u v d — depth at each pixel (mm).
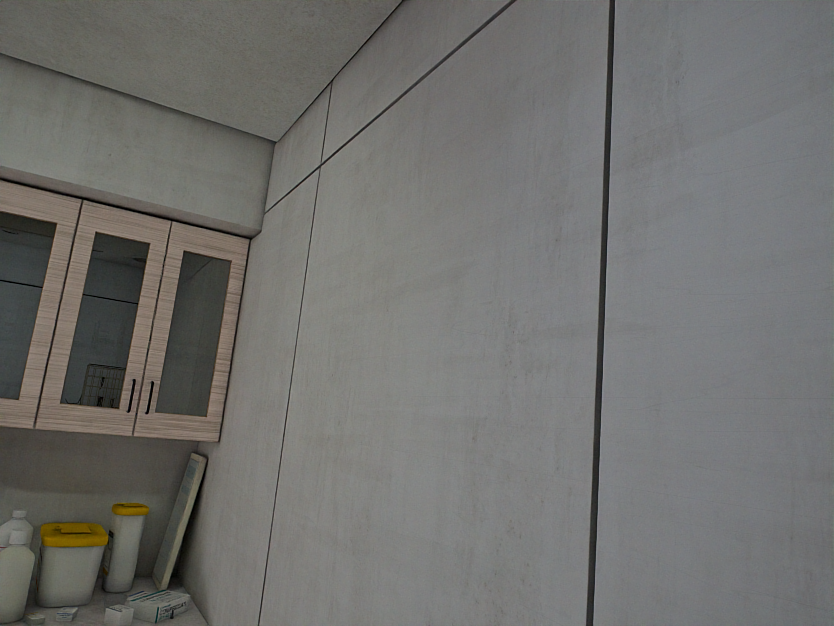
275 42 1520
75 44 1608
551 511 676
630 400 610
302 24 1439
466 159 975
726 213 555
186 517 2065
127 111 1891
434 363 946
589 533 625
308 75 1654
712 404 533
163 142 1936
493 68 954
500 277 838
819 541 440
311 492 1274
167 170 1932
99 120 1846
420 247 1055
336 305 1344
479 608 750
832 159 482
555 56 821
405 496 948
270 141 2124
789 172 511
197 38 1533
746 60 566
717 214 563
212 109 1893
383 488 1013
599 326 668
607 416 632
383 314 1132
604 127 715
